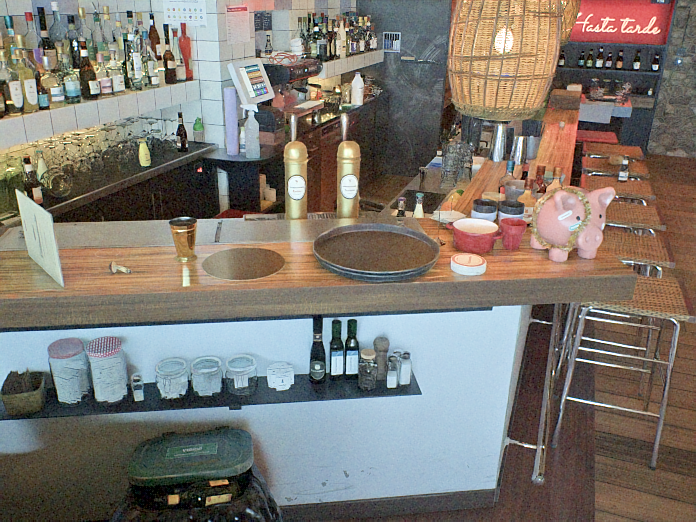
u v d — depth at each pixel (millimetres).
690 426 2810
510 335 2068
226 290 1744
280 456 2144
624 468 2551
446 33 5944
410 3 5959
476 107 1718
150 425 2029
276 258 1945
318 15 5277
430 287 1822
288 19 4780
